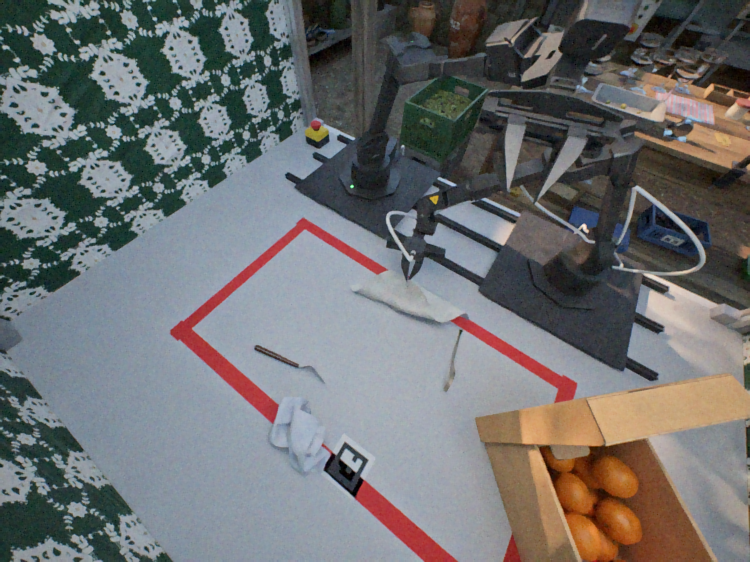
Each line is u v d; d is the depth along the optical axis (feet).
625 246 5.087
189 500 1.699
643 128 3.735
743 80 8.050
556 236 2.819
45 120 1.850
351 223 2.921
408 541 1.639
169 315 2.315
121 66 2.017
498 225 2.985
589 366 2.224
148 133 2.363
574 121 1.051
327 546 1.615
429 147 6.073
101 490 1.634
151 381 2.044
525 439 1.393
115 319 2.279
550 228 2.874
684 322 2.462
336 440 1.893
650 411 0.997
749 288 4.933
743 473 1.882
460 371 2.166
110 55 1.943
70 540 1.271
